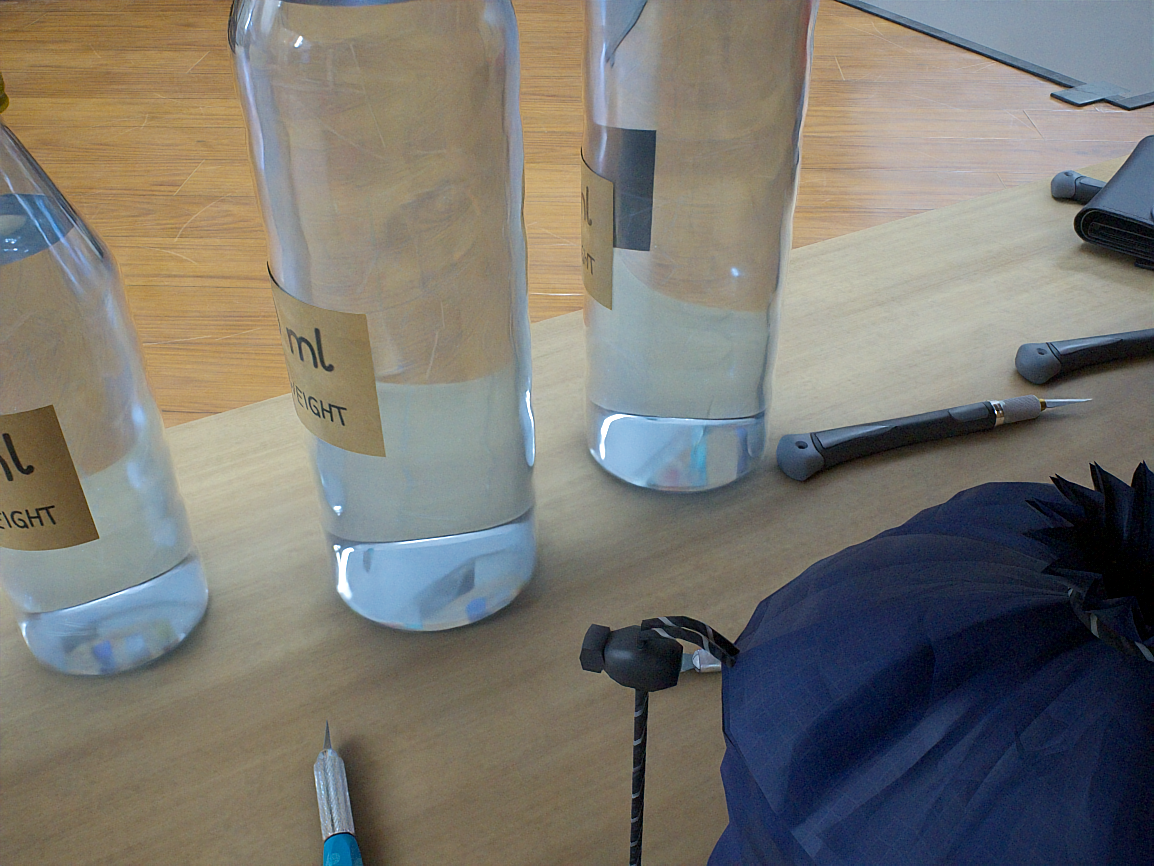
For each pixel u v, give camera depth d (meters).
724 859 0.234
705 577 0.411
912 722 0.174
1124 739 0.158
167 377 0.920
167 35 1.690
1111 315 0.560
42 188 1.234
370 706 0.363
